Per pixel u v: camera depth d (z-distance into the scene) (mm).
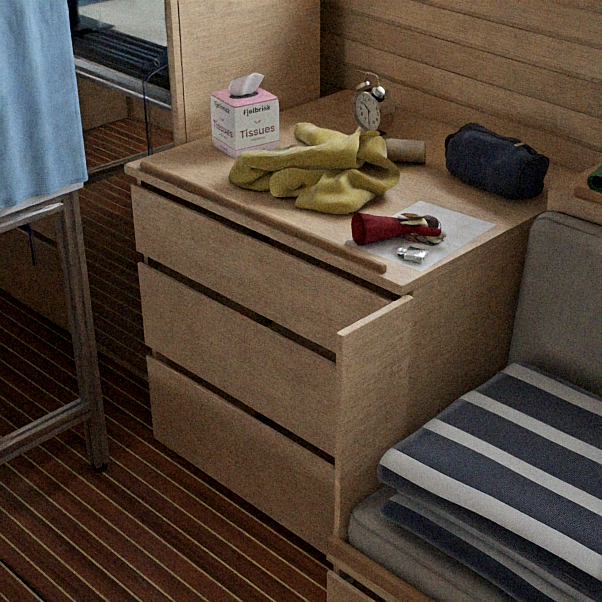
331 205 2071
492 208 2105
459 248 1952
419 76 2545
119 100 2527
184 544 2450
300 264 2026
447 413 1903
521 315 2083
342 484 1883
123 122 2549
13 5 2023
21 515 2541
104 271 2875
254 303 2179
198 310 2339
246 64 2480
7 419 2882
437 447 1805
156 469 2690
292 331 2185
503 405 1918
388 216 2075
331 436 2154
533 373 1994
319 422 2166
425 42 2494
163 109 2413
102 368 3101
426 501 1745
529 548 1609
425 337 1943
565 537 1597
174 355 2482
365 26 2635
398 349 1858
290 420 2238
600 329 1959
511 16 2273
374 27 2612
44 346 3209
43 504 2575
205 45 2370
